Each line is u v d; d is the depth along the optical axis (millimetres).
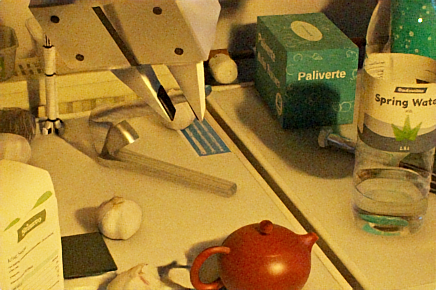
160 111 708
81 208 1052
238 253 866
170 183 1102
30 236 755
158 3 572
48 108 1210
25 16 1309
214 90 1343
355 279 927
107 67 664
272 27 1259
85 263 899
